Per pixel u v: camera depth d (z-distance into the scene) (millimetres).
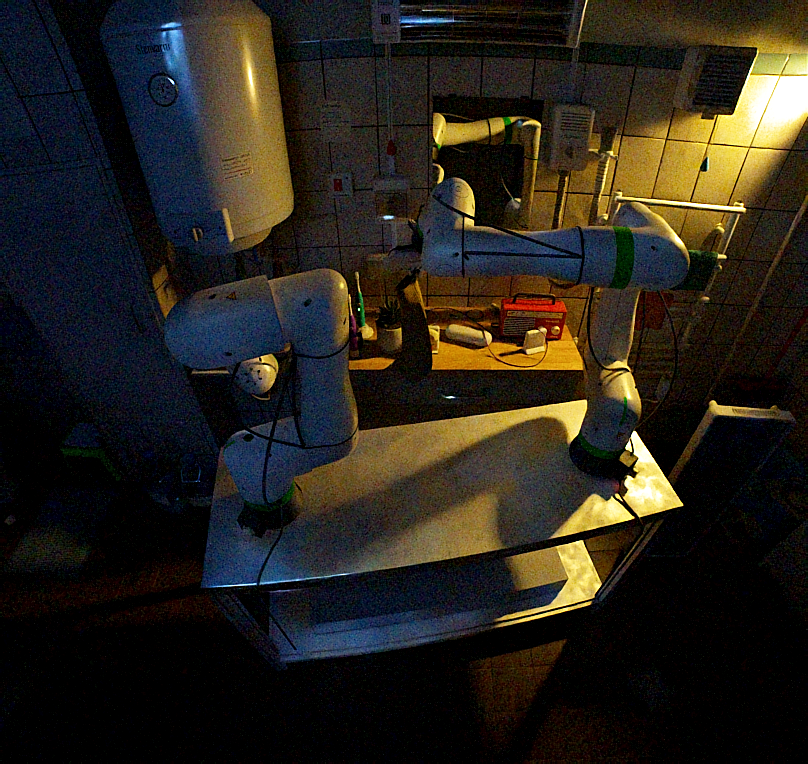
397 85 1199
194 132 916
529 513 1071
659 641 1448
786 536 1613
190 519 1925
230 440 943
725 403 2003
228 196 1037
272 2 1051
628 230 785
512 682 1389
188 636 1516
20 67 924
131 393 1666
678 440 2187
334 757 1222
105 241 1237
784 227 1403
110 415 1758
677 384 1930
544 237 820
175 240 1085
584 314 1706
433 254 854
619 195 1311
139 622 1545
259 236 1207
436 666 1448
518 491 1123
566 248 801
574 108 1145
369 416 1608
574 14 965
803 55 1070
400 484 1152
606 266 787
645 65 1116
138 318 1427
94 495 2004
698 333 1737
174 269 1486
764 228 1412
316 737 1268
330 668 1447
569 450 1211
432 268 872
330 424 901
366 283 1651
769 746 1180
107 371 1592
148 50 794
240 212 1076
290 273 1628
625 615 1539
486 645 1498
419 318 1261
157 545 1815
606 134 1190
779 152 1239
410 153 1335
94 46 978
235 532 1044
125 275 1317
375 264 1555
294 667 1446
